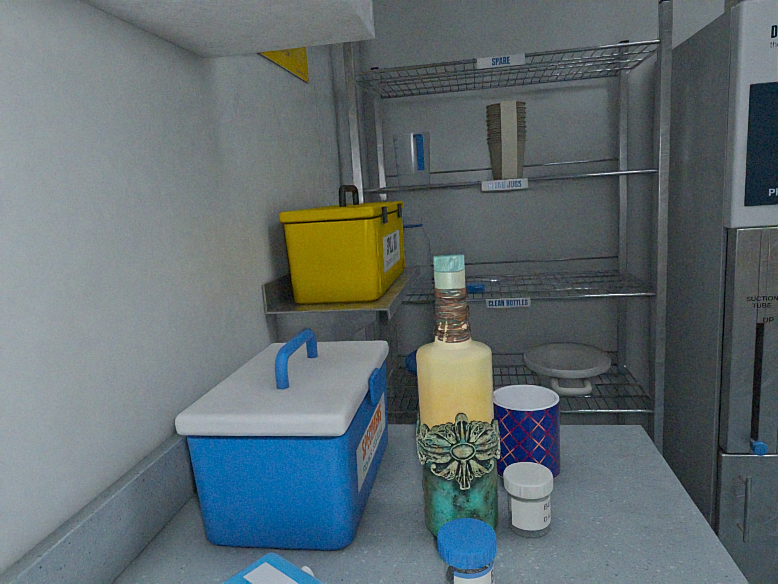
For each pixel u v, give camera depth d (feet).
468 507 1.741
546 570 1.637
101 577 1.662
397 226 4.020
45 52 1.604
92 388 1.742
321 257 3.194
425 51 5.945
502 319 6.367
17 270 1.478
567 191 5.989
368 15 2.351
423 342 6.569
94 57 1.810
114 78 1.906
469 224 6.221
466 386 1.676
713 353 4.381
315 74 4.321
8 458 1.428
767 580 4.444
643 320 6.122
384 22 5.954
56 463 1.585
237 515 1.805
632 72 5.669
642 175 5.840
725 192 4.057
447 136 6.076
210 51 2.430
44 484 1.540
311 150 4.140
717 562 1.621
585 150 5.881
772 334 4.083
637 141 5.785
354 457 1.834
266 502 1.776
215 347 2.547
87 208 1.751
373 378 2.034
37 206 1.553
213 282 2.552
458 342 1.716
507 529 1.844
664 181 4.480
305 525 1.773
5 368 1.429
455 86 5.964
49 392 1.570
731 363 4.169
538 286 6.231
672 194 5.170
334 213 3.117
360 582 1.640
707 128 4.330
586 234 6.043
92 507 1.670
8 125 1.467
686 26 5.514
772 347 4.101
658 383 4.795
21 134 1.508
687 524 1.805
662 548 1.698
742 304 4.076
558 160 5.943
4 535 1.407
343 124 5.169
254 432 1.717
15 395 1.456
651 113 5.714
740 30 3.752
